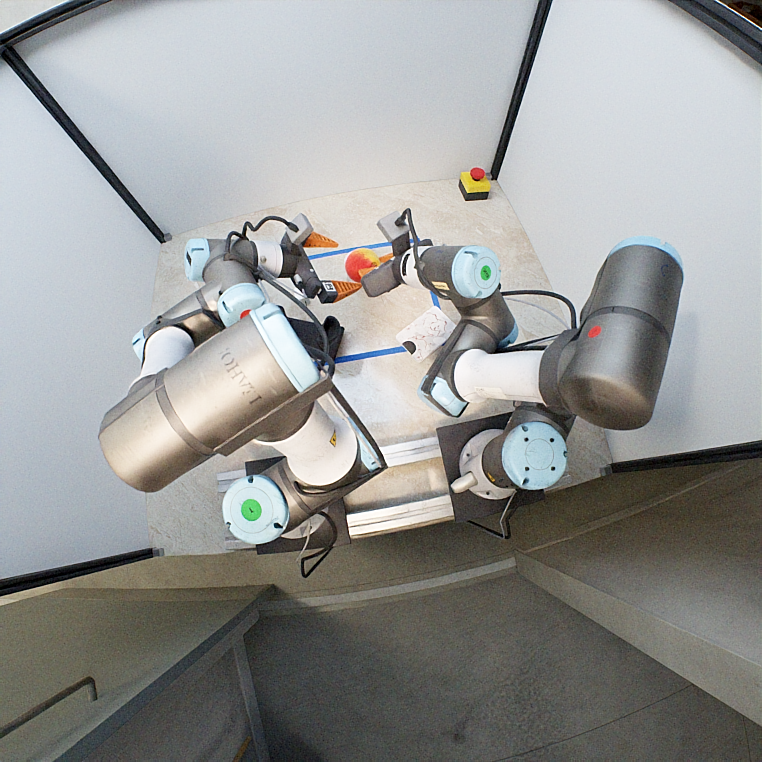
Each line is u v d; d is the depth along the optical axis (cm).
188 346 36.0
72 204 50.4
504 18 45.6
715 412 35.7
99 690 44.5
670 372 43.4
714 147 27.2
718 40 21.9
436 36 48.7
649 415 19.1
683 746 91.5
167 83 47.3
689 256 35.6
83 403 50.8
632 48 32.0
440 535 133.3
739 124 23.6
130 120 51.5
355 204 85.0
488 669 113.4
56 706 38.0
